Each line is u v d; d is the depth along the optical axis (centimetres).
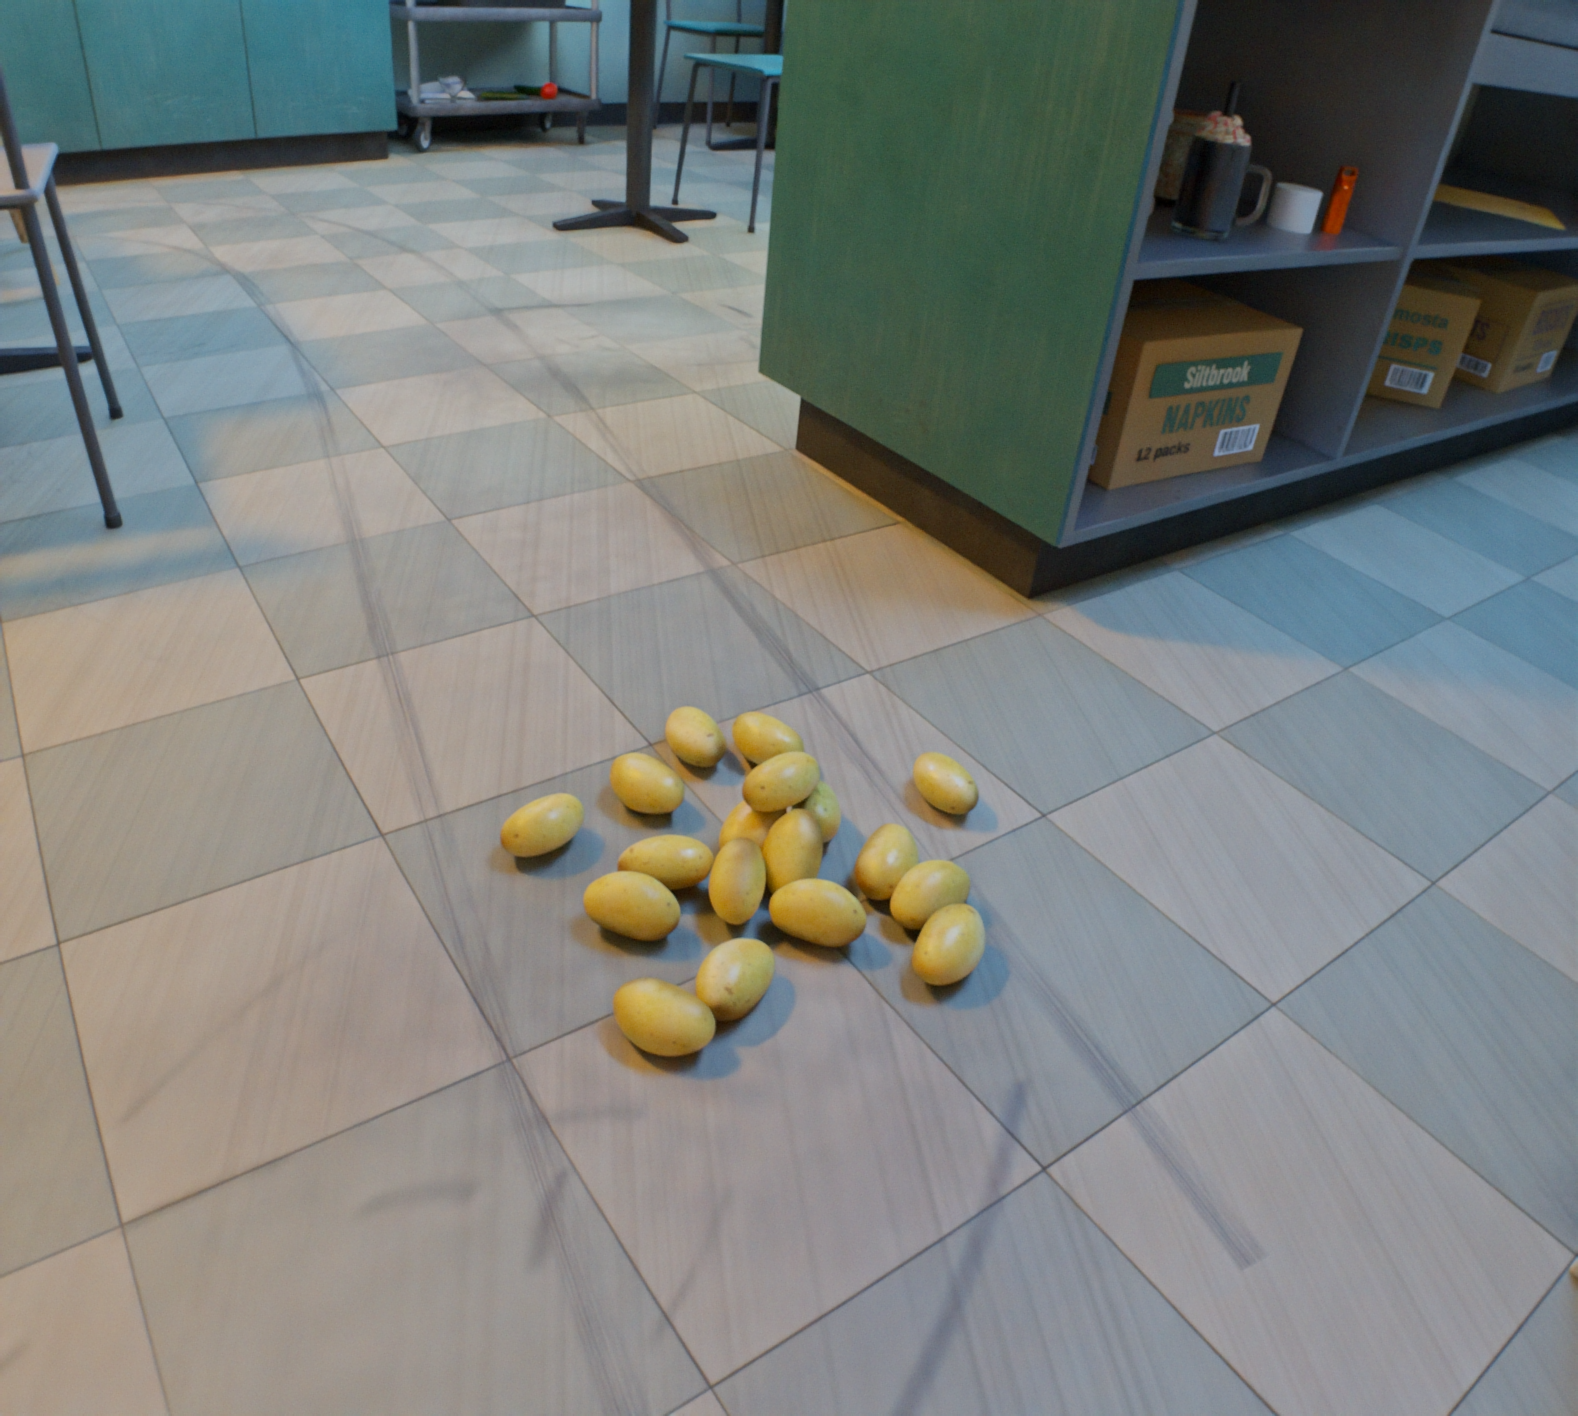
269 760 116.1
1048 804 120.9
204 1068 85.0
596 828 112.2
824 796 110.2
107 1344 67.1
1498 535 193.8
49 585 140.7
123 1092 82.3
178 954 94.0
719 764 122.0
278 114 357.4
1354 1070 94.0
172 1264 72.0
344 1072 86.2
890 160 149.7
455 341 228.5
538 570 153.0
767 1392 69.3
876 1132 86.3
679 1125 85.4
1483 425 208.9
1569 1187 85.0
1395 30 150.6
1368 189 161.3
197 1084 83.8
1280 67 166.5
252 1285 71.5
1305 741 134.7
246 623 136.9
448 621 140.8
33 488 162.8
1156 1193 83.2
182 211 313.1
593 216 316.1
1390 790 127.8
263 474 171.6
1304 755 132.2
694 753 117.8
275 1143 80.5
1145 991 100.1
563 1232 77.3
